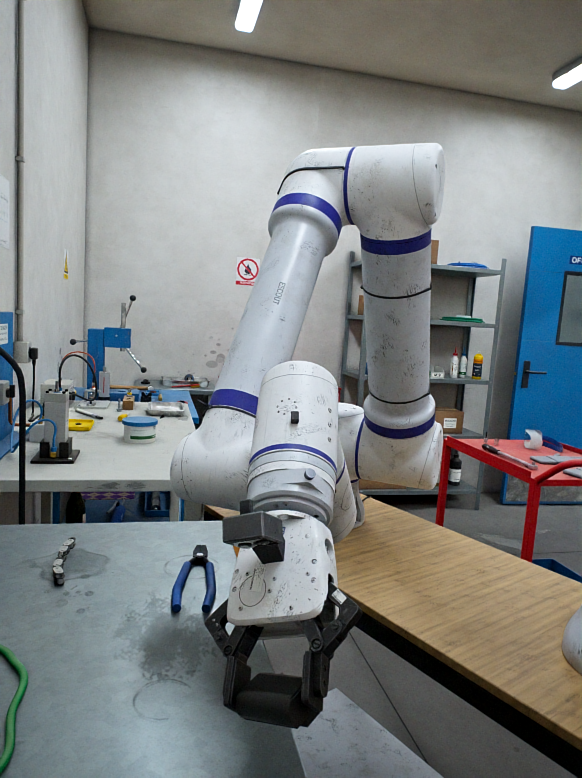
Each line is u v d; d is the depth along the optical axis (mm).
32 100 2078
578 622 864
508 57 3552
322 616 537
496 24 3181
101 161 3628
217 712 562
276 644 2269
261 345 852
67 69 2796
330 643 490
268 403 660
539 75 3771
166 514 2978
